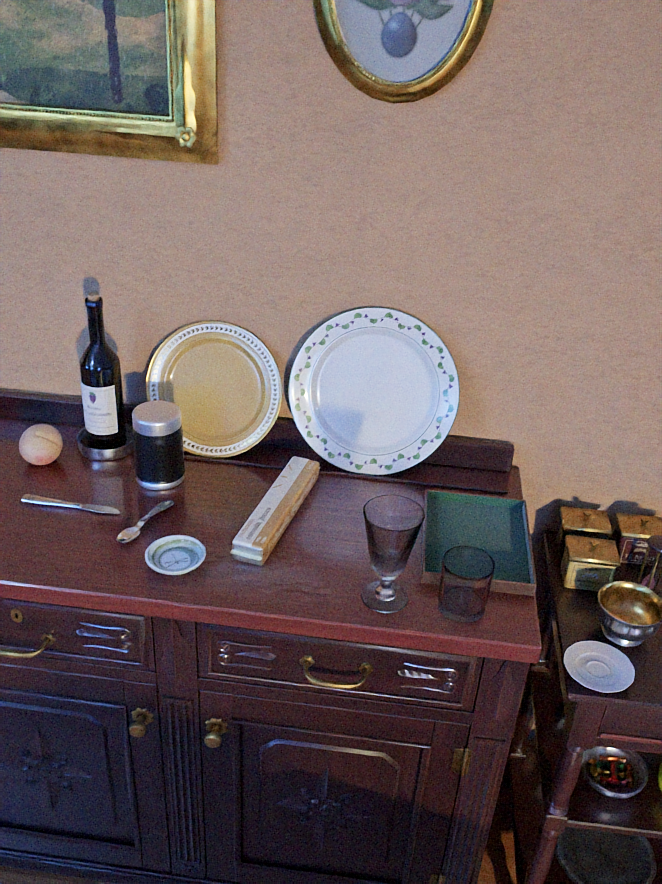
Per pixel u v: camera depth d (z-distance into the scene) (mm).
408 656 1357
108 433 1633
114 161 1497
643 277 1493
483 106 1382
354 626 1299
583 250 1482
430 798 1526
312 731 1465
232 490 1583
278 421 1699
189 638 1393
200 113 1409
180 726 1500
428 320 1580
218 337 1640
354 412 1642
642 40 1307
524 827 1891
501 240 1489
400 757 1492
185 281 1596
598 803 1616
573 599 1588
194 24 1339
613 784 1632
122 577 1361
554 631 1697
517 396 1638
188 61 1365
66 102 1448
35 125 1443
